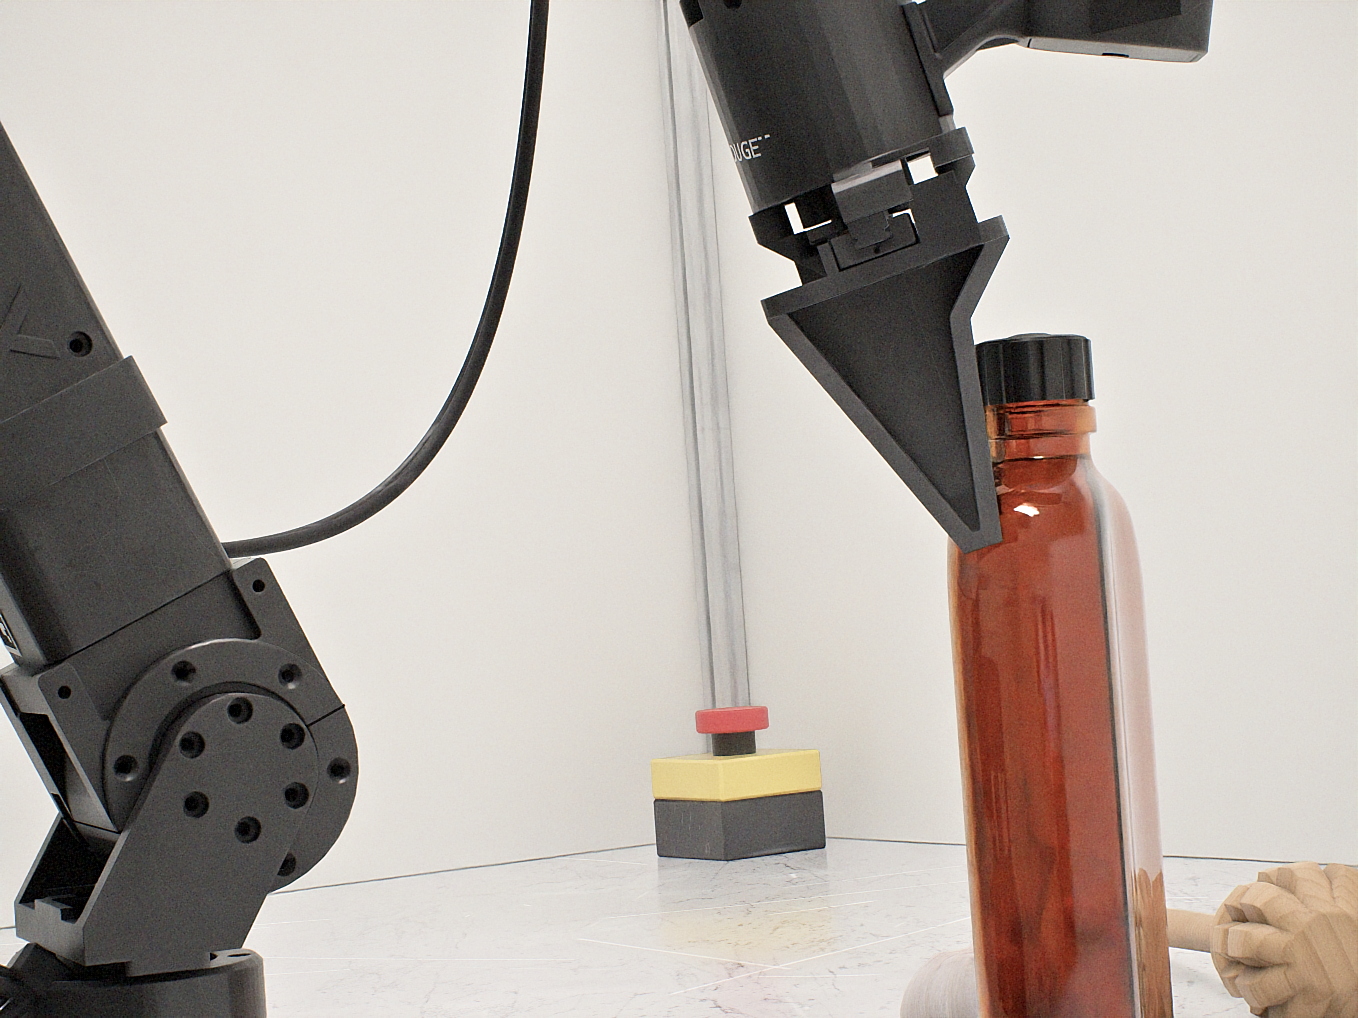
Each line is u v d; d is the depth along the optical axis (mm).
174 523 727
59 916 725
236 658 727
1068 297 1596
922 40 803
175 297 1672
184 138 1680
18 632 733
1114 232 1566
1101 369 1579
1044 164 1607
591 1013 1148
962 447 782
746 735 1727
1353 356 1438
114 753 716
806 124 794
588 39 1827
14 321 714
